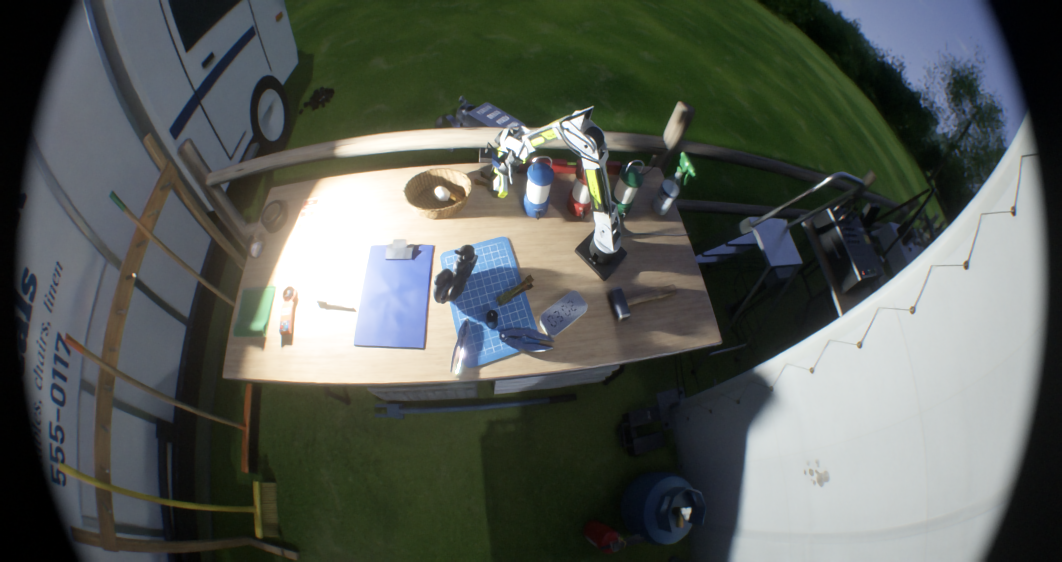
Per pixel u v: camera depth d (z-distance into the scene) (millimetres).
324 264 941
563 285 1017
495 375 865
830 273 1283
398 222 1049
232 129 1407
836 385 612
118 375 366
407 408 1416
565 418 1550
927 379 296
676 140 1375
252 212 1843
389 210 1067
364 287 924
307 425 1328
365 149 1202
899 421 365
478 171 1194
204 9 792
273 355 778
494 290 977
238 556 861
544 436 1498
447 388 1291
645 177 1301
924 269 328
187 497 732
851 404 545
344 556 1069
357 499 1221
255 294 839
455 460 1393
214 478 1021
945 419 213
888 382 425
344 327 861
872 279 1202
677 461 1489
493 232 1075
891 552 245
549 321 917
